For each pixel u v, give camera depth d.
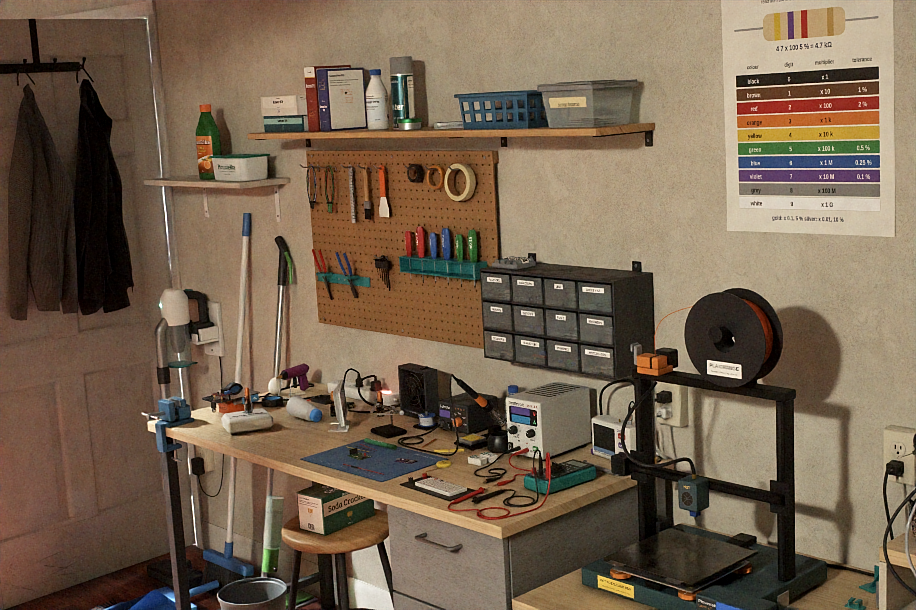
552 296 3.265
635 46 3.107
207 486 4.904
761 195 2.913
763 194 2.909
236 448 3.516
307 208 4.166
